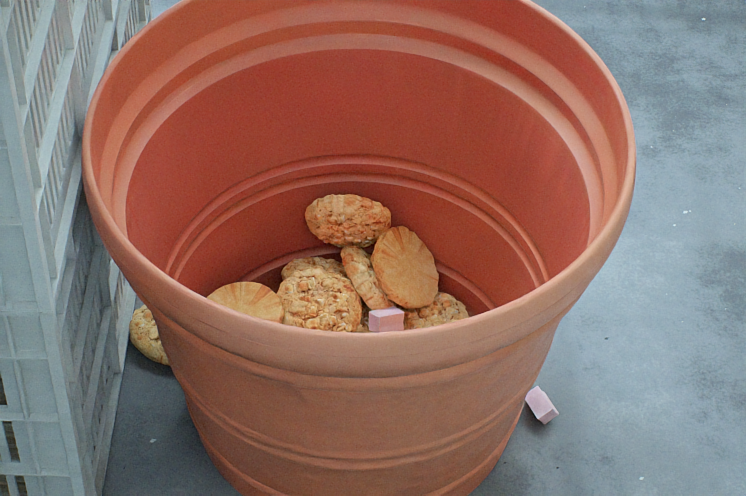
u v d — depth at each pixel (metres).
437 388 1.528
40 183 1.419
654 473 1.821
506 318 1.441
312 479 1.670
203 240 1.838
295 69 1.804
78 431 1.667
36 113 1.427
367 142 1.872
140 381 1.890
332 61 1.808
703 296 1.990
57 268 1.511
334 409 1.539
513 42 1.747
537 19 1.708
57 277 1.503
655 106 2.208
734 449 1.844
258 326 1.421
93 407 1.708
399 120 1.850
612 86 1.628
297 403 1.541
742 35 2.307
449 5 1.764
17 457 1.694
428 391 1.527
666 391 1.895
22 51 1.368
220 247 1.868
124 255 1.480
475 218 1.874
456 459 1.685
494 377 1.568
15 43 1.308
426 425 1.585
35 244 1.419
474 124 1.814
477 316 1.430
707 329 1.957
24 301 1.484
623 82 2.238
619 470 1.822
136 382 1.889
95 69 1.688
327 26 1.790
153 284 1.462
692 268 2.019
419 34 1.792
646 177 2.120
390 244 1.888
